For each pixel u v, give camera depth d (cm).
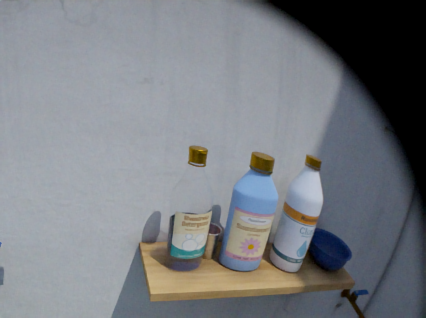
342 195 58.4
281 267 58.8
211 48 38.5
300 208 49.1
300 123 47.2
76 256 68.7
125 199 60.0
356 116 42.6
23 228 63.0
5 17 32.1
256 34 34.7
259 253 55.9
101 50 39.4
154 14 34.2
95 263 70.3
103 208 61.2
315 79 39.0
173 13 33.8
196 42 37.9
